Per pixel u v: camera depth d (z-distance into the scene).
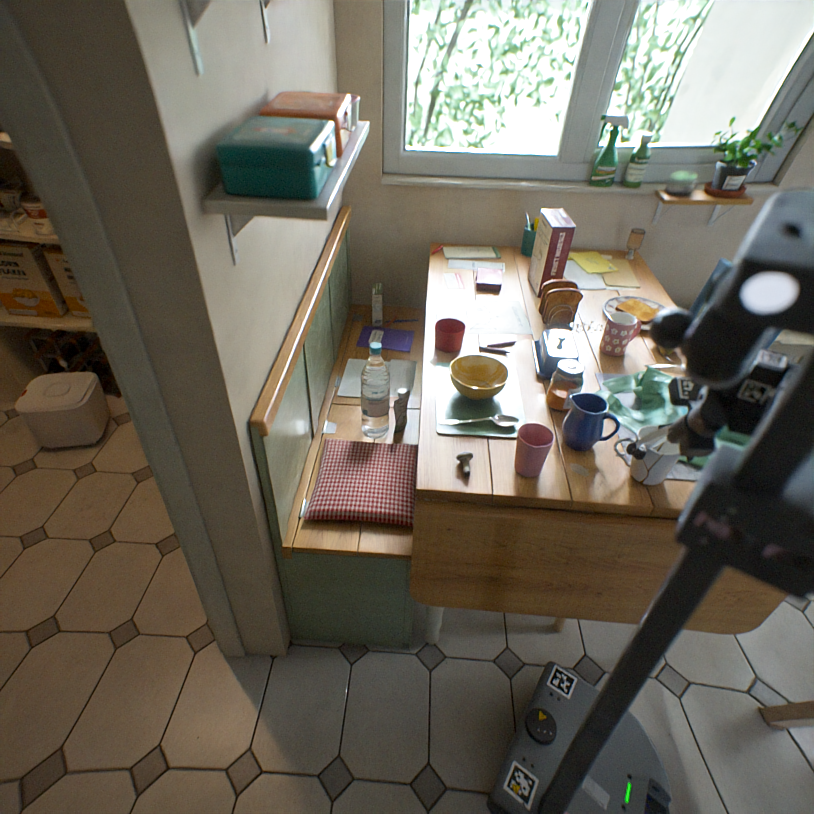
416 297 2.298
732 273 0.434
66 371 2.415
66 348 2.395
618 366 1.459
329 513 1.371
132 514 1.965
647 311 1.653
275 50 1.128
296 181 0.790
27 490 2.046
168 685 1.512
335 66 1.776
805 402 0.456
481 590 1.257
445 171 2.013
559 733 1.295
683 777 1.394
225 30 0.870
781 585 0.539
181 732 1.426
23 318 2.195
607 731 0.874
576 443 1.173
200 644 1.600
